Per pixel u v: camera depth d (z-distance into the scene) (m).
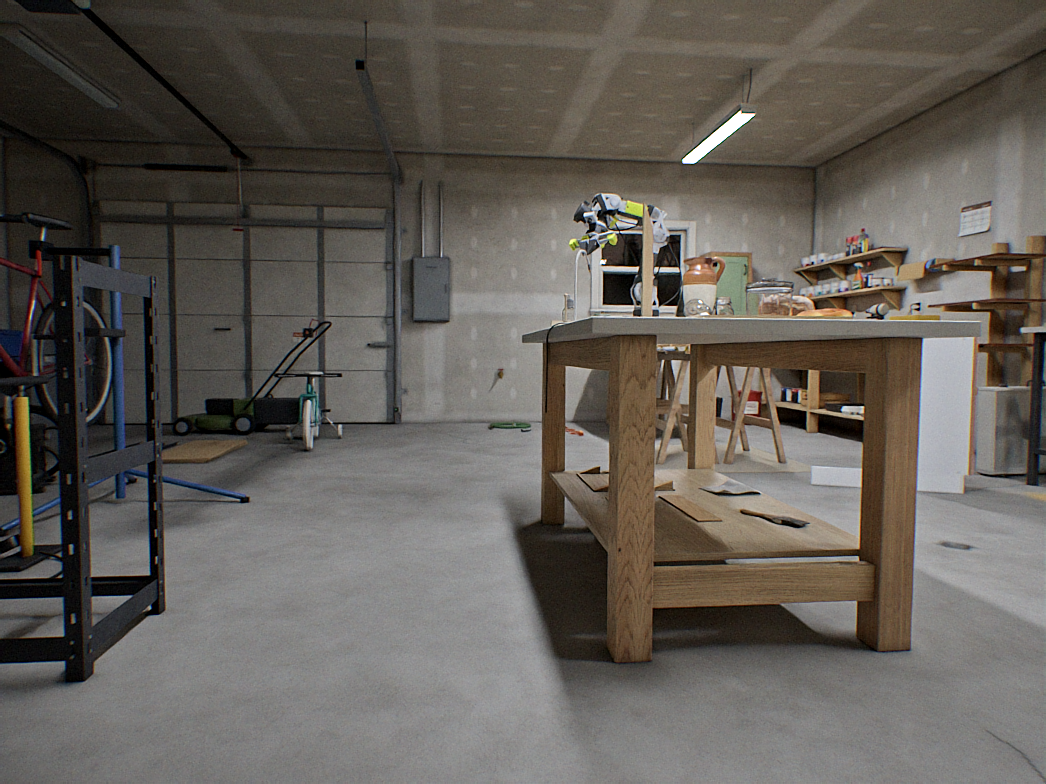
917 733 1.263
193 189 6.377
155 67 4.629
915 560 2.326
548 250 6.758
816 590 1.602
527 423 6.584
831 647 1.631
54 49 4.362
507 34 4.116
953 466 3.460
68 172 6.255
